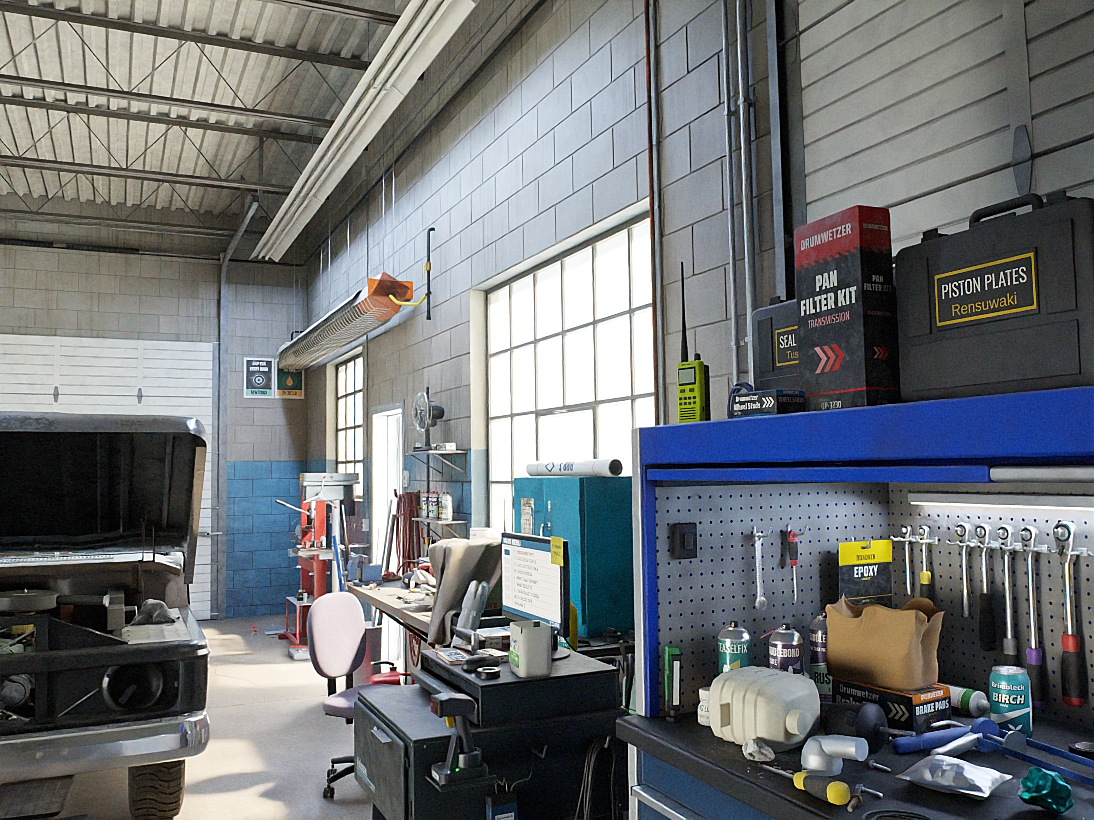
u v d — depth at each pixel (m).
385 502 7.894
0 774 3.364
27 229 9.567
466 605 3.660
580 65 4.462
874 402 1.459
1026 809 1.247
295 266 10.680
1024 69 2.188
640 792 1.681
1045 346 1.229
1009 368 1.279
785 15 2.992
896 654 1.622
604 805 2.414
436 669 2.667
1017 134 2.201
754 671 1.622
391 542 6.744
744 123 3.220
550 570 2.561
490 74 5.551
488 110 5.569
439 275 6.374
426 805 2.210
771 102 3.007
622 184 4.070
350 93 7.119
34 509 4.318
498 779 2.290
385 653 7.805
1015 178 2.205
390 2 5.805
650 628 1.764
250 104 7.385
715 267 3.428
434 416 6.093
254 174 9.135
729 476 1.538
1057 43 2.110
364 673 6.527
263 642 8.702
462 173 5.972
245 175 9.047
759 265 3.191
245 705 6.344
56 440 4.025
